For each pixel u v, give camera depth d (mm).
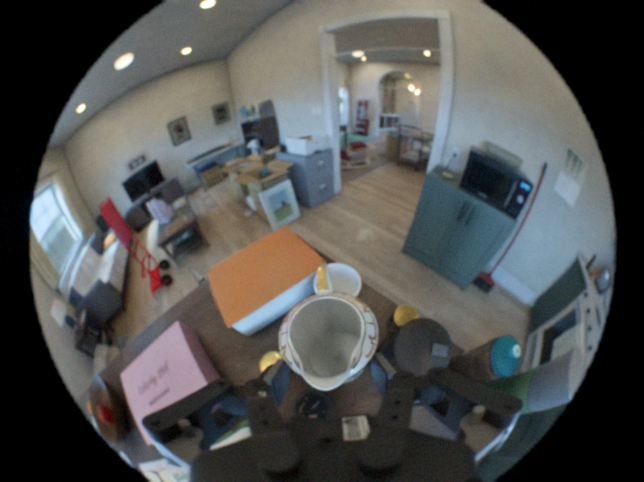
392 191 2542
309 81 1516
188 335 291
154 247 2006
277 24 949
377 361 93
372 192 2528
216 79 2211
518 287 1011
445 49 465
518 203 589
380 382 81
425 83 3100
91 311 652
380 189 2593
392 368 80
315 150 1853
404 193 2495
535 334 579
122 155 1589
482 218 860
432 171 1091
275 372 85
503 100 445
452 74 603
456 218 1022
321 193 2267
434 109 3531
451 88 700
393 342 178
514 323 882
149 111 1574
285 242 418
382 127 6813
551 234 568
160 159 2407
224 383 62
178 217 1706
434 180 1008
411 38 1370
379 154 3982
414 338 172
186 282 1528
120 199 1969
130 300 1294
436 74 2635
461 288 1289
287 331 115
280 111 2185
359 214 2141
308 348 168
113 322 1005
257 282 340
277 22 916
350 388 259
